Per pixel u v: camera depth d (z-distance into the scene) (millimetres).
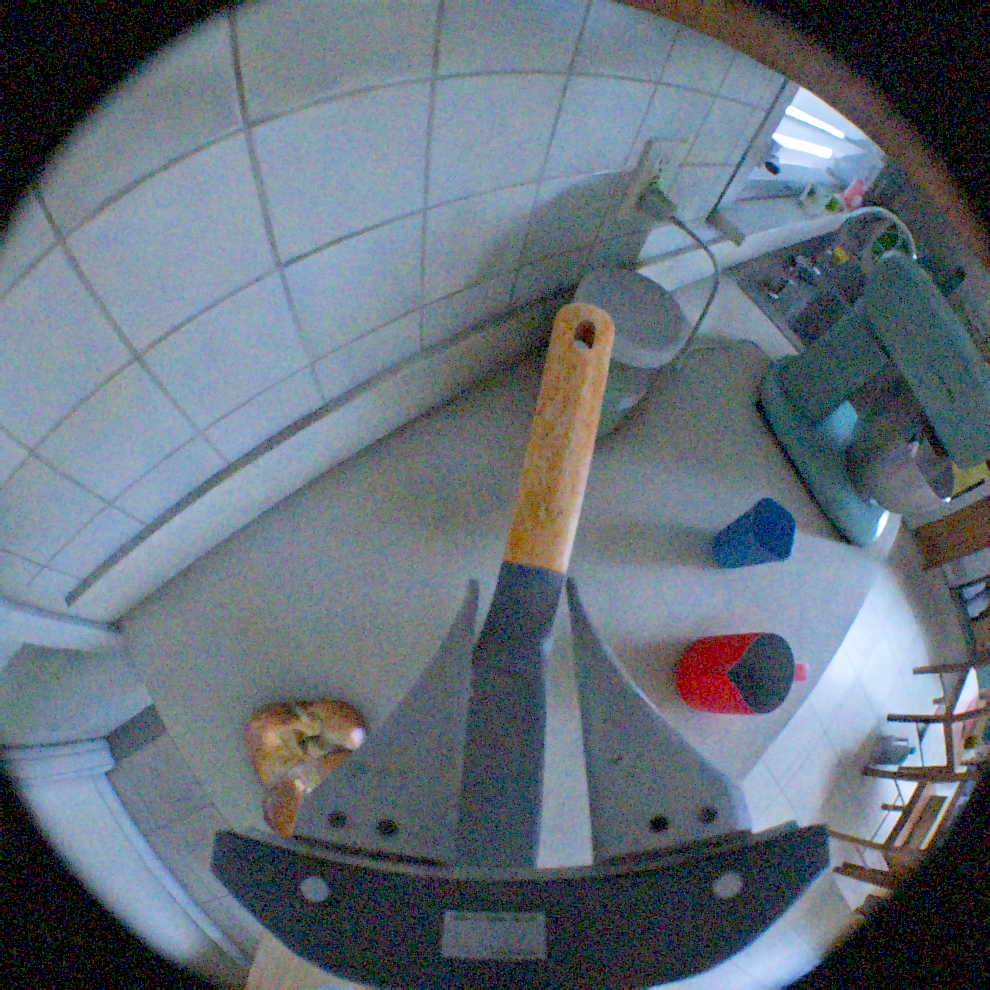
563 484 164
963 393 290
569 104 225
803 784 1238
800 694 459
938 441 366
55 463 192
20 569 208
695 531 513
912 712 1389
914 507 419
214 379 268
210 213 162
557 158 278
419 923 52
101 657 614
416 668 422
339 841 72
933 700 1415
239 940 761
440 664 128
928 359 322
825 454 550
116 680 740
